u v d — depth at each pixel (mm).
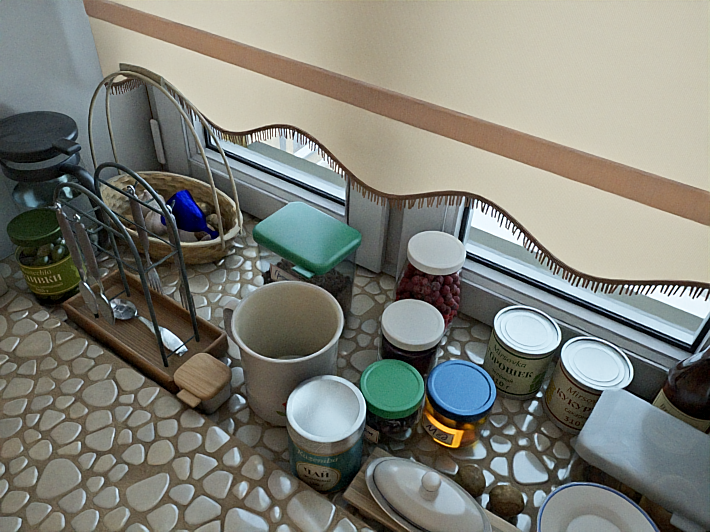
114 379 660
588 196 517
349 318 781
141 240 685
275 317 674
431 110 554
